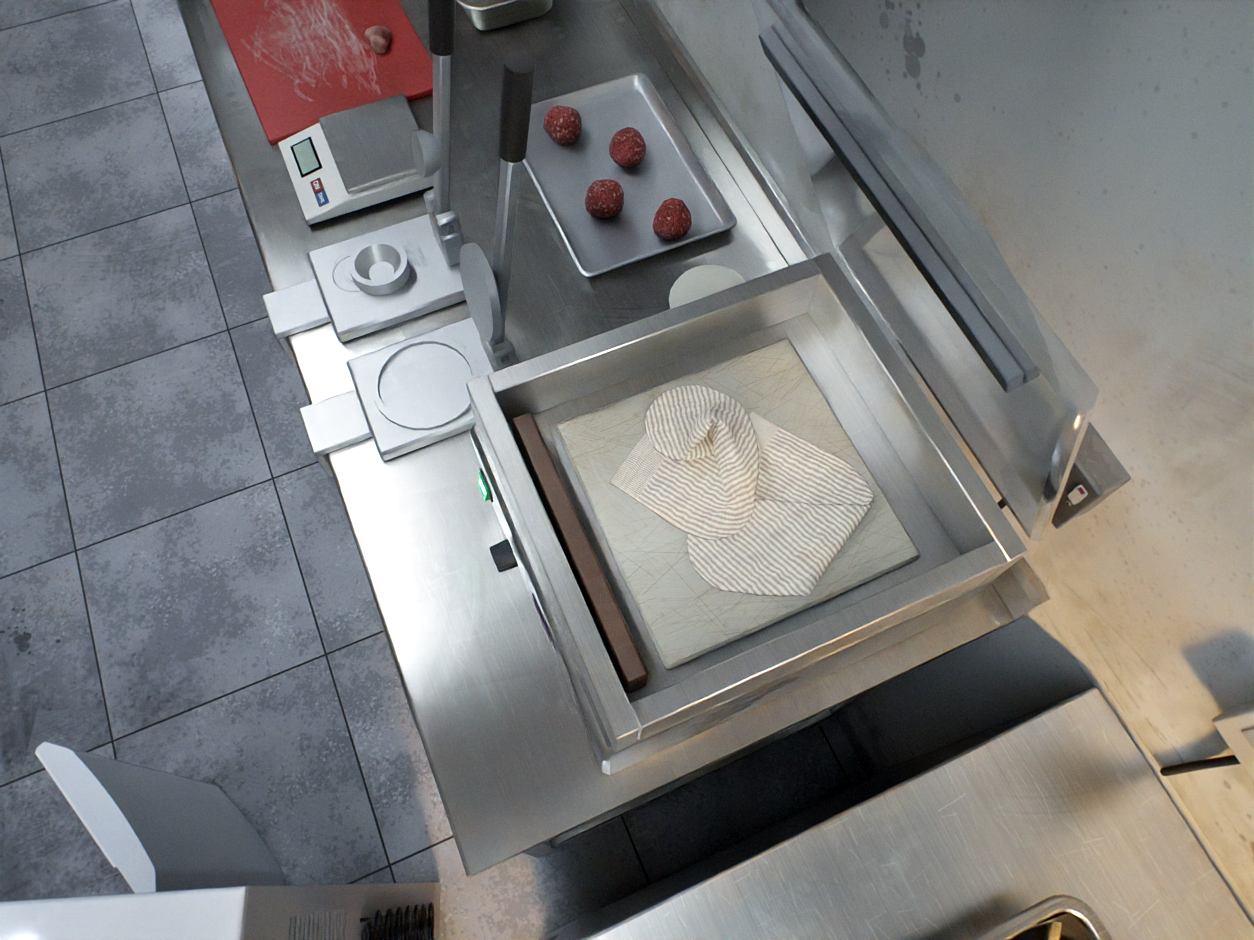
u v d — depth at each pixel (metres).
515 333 1.187
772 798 1.790
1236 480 0.696
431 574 1.043
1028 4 0.715
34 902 0.772
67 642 1.901
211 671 1.880
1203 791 0.866
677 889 0.949
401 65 1.381
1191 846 0.882
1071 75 0.702
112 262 2.329
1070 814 0.894
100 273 2.313
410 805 1.773
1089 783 0.907
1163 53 0.621
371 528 1.066
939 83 0.849
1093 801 0.899
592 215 1.263
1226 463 0.699
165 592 1.951
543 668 0.998
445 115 1.005
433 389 1.123
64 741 1.814
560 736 0.966
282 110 1.337
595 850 1.744
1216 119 0.602
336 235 1.253
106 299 2.279
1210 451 0.709
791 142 1.156
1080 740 0.925
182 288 2.297
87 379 2.177
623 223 1.268
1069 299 0.794
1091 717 0.935
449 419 1.099
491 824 0.927
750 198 1.279
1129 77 0.653
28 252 2.340
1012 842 0.882
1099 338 0.777
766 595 0.819
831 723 1.855
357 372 1.132
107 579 1.962
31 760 1.797
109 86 2.599
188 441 2.110
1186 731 0.857
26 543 1.994
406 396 1.118
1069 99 0.712
